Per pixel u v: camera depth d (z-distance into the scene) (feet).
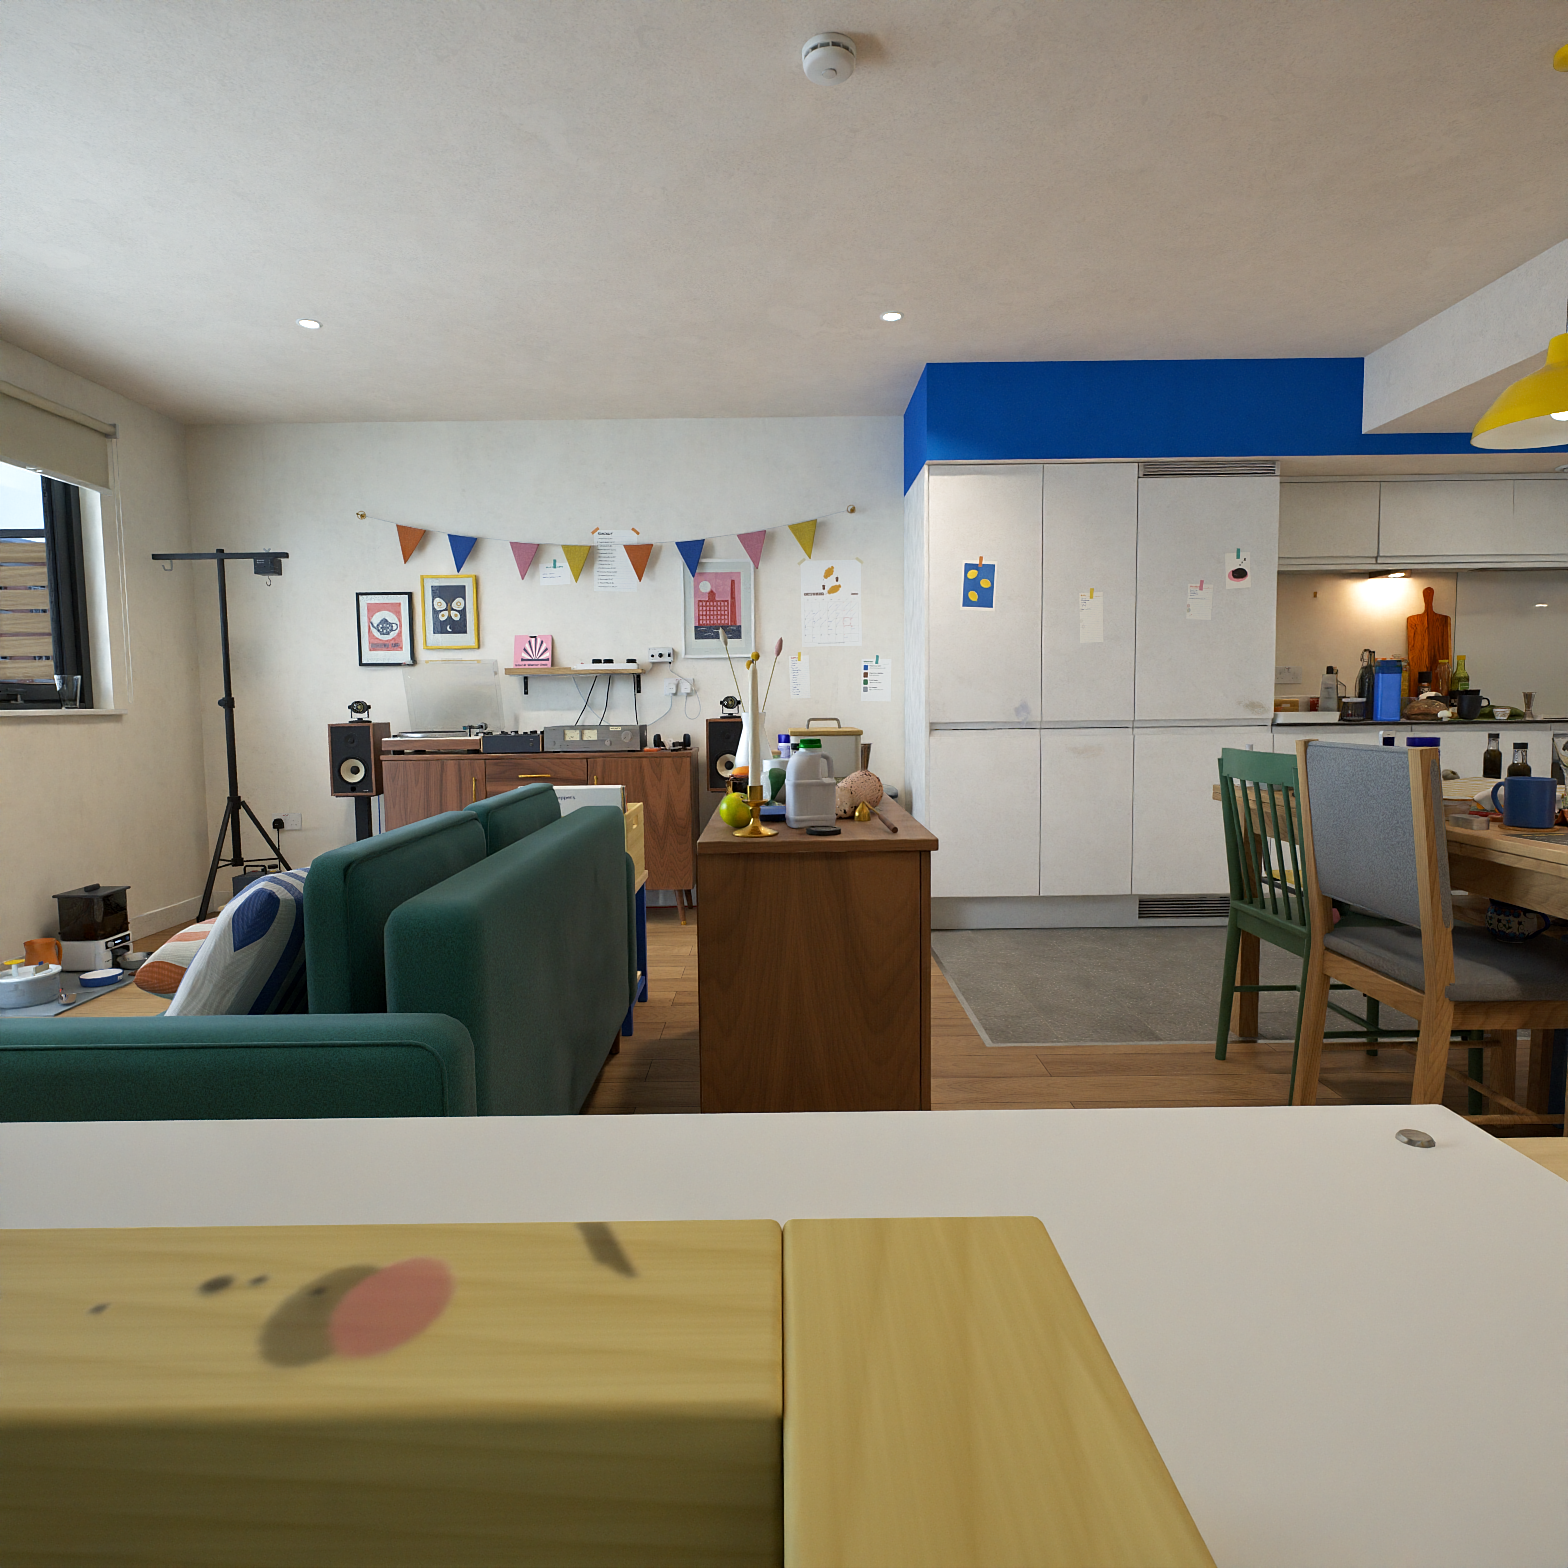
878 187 8.393
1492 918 6.675
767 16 6.281
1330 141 7.781
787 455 15.178
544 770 13.996
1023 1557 0.251
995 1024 9.766
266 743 15.515
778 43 6.540
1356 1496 0.397
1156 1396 0.455
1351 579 15.338
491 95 7.059
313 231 9.044
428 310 10.884
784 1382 0.321
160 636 14.479
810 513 15.248
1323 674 13.929
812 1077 5.531
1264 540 13.162
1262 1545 0.374
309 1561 0.309
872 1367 0.323
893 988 5.491
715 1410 0.307
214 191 8.322
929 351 12.363
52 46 6.480
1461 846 6.050
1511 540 14.087
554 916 5.874
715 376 13.209
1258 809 7.973
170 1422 0.306
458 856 5.784
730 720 14.168
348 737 14.197
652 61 6.708
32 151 7.693
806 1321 0.347
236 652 15.403
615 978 7.963
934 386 12.802
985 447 12.863
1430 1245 0.576
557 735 14.003
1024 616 13.237
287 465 15.180
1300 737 13.370
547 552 15.289
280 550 15.281
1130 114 7.387
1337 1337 0.495
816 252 9.595
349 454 15.168
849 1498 0.270
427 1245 0.399
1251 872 9.200
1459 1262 0.559
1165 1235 0.591
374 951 4.596
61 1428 0.306
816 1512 0.265
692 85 6.974
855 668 15.436
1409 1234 0.588
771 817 6.183
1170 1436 0.430
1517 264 10.062
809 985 5.489
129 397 13.786
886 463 15.190
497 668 15.428
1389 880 6.224
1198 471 13.181
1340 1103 7.776
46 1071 3.994
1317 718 13.361
